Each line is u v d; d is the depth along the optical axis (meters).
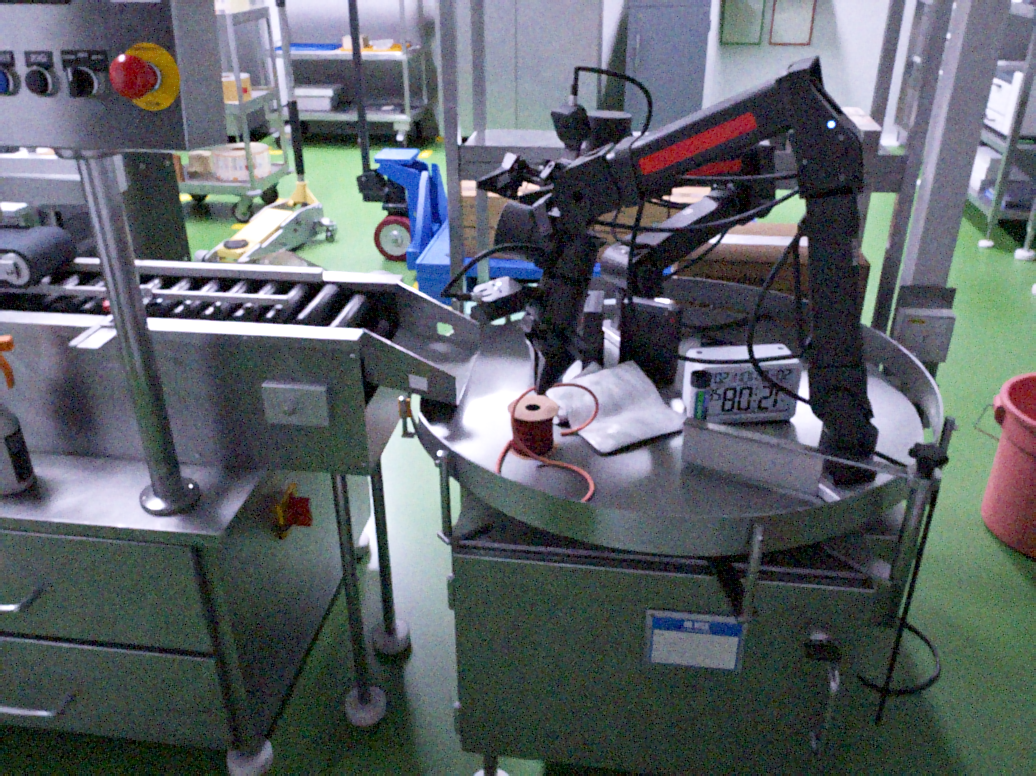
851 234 0.870
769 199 1.407
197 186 3.856
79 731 1.325
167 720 1.284
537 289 1.003
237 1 3.657
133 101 0.861
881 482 0.991
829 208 0.866
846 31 5.050
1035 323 2.881
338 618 1.673
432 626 1.652
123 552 1.144
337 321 1.194
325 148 5.301
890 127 5.249
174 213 2.529
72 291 1.241
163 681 1.247
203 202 4.264
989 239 3.655
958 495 2.016
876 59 5.093
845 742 1.409
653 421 1.122
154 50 0.842
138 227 2.476
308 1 5.401
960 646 1.594
